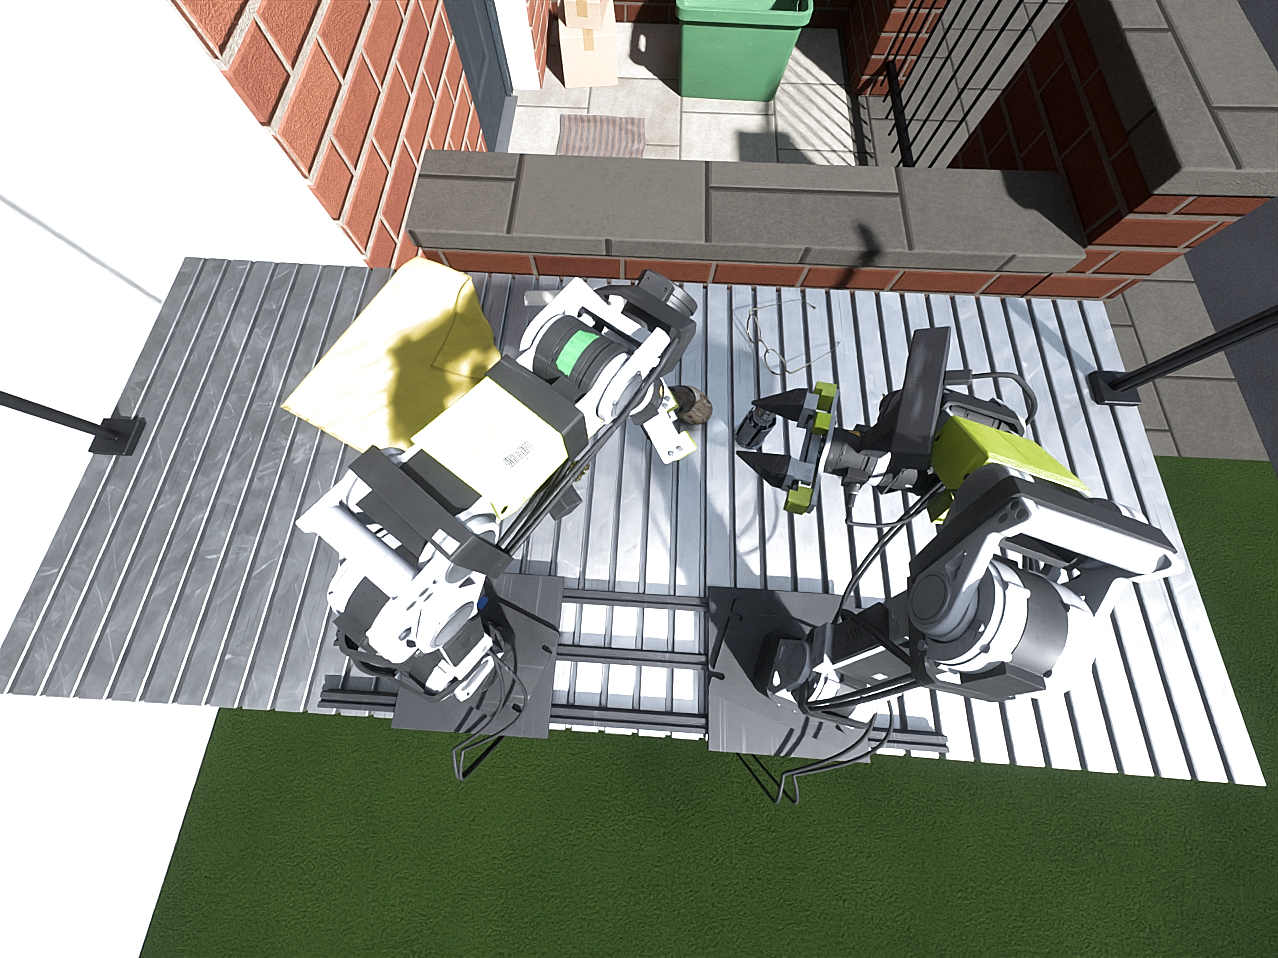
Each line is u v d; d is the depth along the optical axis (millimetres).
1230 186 775
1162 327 1654
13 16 507
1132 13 874
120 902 1050
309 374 724
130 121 611
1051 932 1110
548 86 2071
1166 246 908
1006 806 1190
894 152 1937
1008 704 572
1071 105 971
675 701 573
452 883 1142
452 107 1148
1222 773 548
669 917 1119
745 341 742
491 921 1118
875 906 1125
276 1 607
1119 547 229
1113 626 608
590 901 1129
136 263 881
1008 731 565
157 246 833
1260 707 1264
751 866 1151
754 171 996
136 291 966
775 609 583
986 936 1107
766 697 543
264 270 791
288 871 1152
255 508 655
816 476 459
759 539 651
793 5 1903
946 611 264
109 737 1004
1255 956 1097
